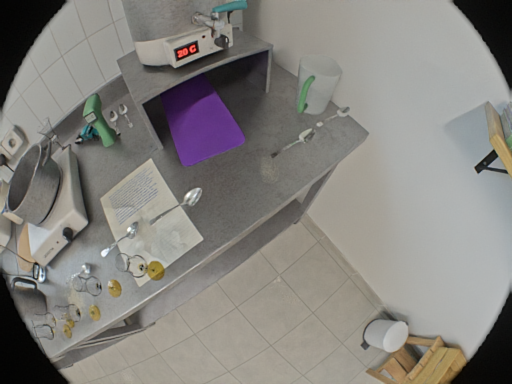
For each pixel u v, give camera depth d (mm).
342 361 927
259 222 428
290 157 487
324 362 934
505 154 117
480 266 333
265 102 569
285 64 682
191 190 429
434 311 614
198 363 913
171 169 463
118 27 379
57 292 293
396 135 490
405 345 920
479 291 338
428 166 438
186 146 489
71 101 440
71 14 208
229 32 360
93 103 379
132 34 299
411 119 416
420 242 588
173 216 413
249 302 1123
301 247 1282
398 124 463
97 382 646
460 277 431
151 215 411
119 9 325
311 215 1267
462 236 395
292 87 609
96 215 402
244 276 1193
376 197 704
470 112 244
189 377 853
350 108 581
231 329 1040
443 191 421
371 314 1071
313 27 471
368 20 324
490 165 242
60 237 327
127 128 522
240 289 1156
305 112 558
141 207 418
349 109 553
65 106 431
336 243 1189
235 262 1021
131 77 378
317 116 554
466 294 406
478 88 191
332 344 993
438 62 251
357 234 945
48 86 319
